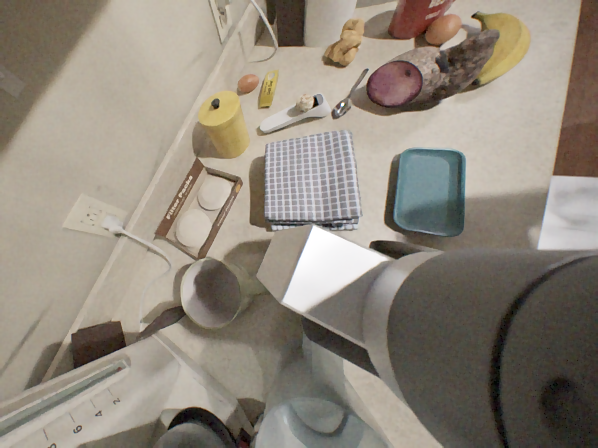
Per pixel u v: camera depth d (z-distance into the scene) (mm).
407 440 218
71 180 316
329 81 427
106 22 284
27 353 349
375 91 353
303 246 91
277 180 333
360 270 85
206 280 365
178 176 486
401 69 295
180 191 419
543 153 249
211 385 300
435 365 50
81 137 307
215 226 393
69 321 402
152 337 357
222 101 377
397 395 70
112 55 305
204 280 356
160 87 397
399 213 289
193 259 420
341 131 311
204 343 351
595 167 746
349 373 258
